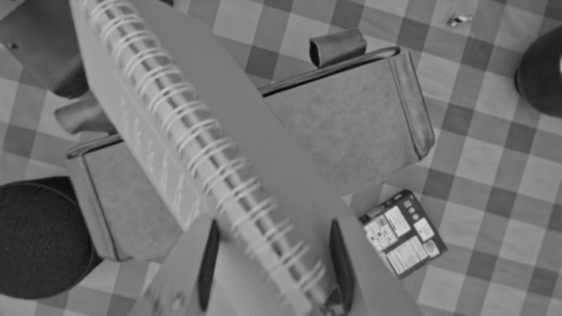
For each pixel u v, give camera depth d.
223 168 0.115
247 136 0.148
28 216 0.535
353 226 0.129
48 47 0.580
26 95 0.659
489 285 0.710
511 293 0.713
